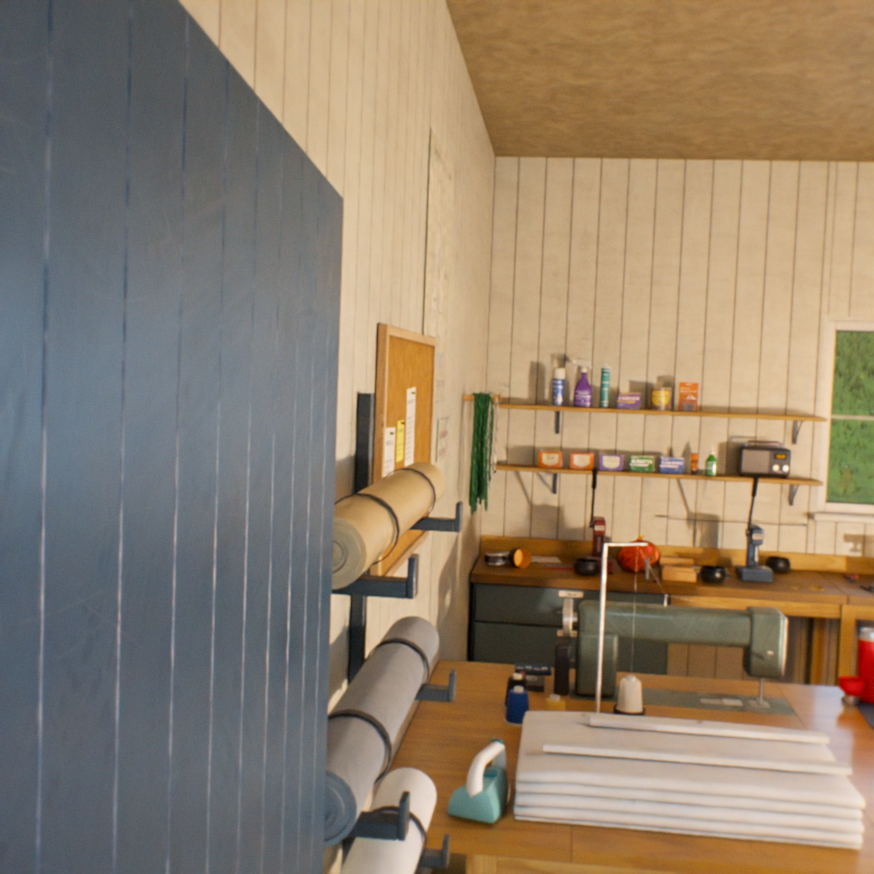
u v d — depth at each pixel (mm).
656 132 4941
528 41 3675
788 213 5455
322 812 1302
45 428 443
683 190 5512
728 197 5486
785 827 2436
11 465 412
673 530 5610
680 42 3623
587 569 5103
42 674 450
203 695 714
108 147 500
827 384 5520
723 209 5492
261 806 925
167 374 606
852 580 5241
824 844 2432
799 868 2320
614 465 5464
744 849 2404
